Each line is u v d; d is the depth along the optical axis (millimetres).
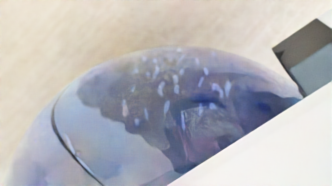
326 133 51
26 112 154
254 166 54
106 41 155
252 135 61
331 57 93
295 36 104
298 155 51
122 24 155
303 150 51
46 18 149
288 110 61
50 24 150
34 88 153
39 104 155
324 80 95
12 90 152
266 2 164
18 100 153
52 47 151
